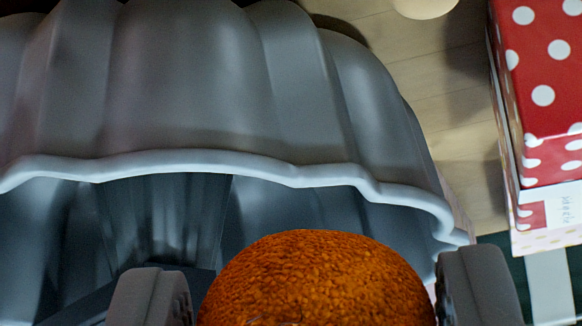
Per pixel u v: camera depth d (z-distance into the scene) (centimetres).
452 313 11.5
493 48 33.6
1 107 26.4
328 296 11.5
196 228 33.5
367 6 33.5
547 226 35.4
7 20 29.7
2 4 32.2
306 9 33.5
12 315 41.1
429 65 38.0
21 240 42.9
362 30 35.1
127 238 33.2
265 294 11.8
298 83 27.5
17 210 43.3
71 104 25.2
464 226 54.1
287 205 45.9
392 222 39.6
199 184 34.2
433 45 36.5
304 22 29.3
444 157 47.7
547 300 162.4
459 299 11.4
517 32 29.1
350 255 12.1
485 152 47.4
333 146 25.9
